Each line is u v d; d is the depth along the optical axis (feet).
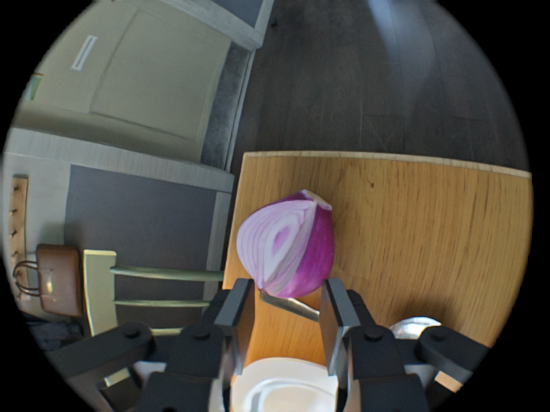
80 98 2.381
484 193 0.369
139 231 3.248
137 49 2.879
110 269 1.415
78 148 2.335
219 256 4.453
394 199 0.524
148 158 3.181
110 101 2.805
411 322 0.430
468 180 0.400
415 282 0.463
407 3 2.380
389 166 0.538
